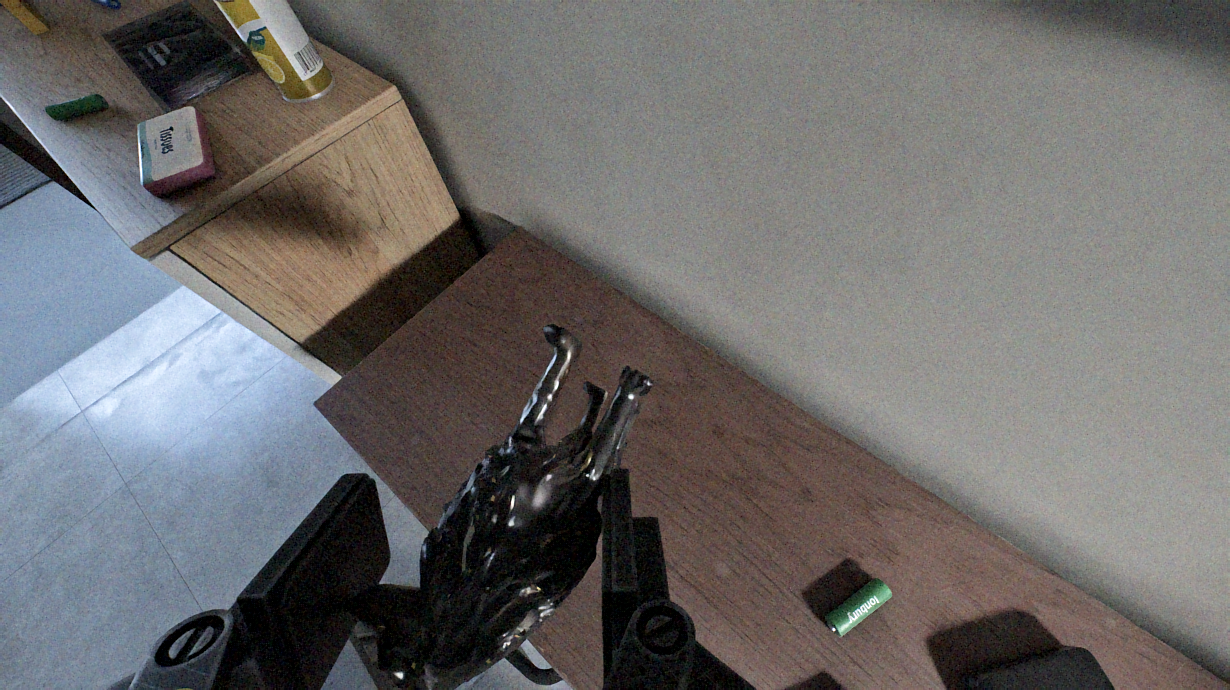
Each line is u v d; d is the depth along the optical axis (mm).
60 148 472
